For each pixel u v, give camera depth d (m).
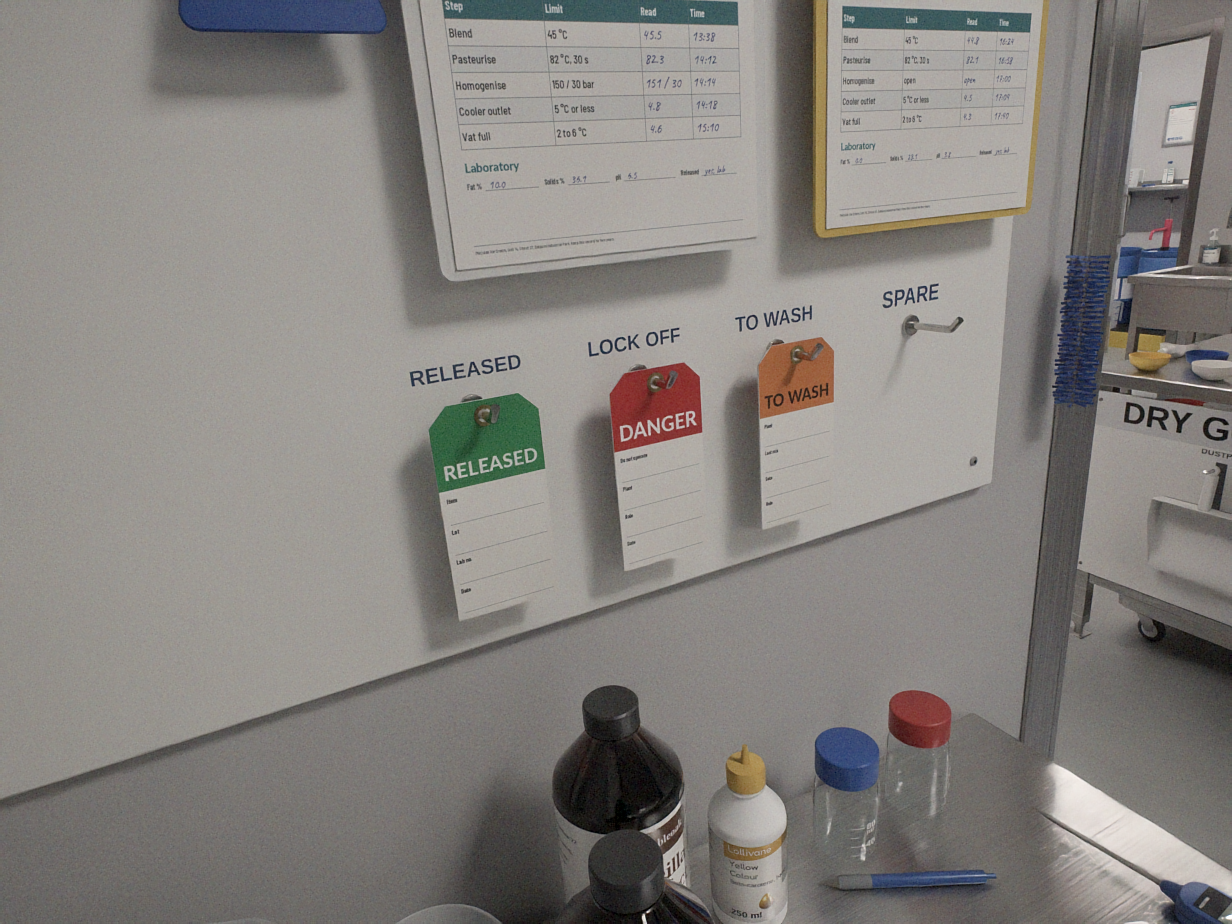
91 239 0.380
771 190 0.549
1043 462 0.792
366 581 0.486
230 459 0.433
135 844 0.475
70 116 0.364
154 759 0.467
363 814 0.540
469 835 0.586
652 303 0.529
